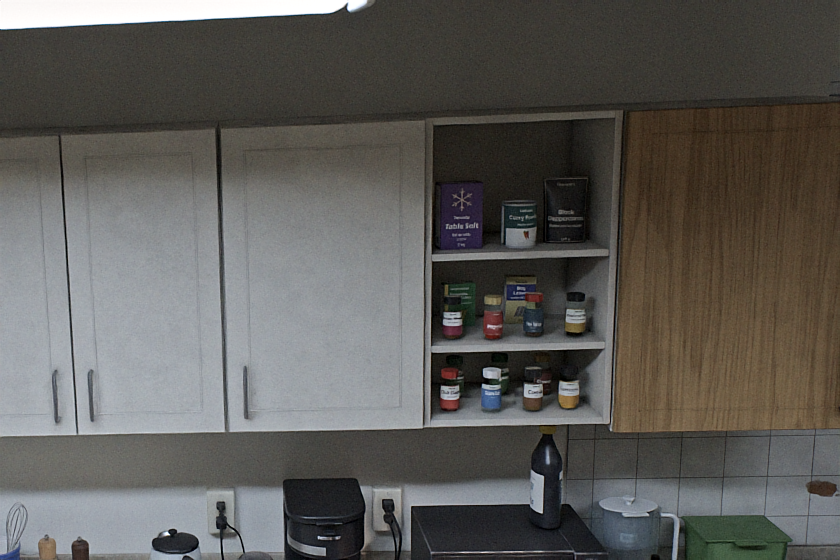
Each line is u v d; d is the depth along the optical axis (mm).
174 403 2515
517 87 2636
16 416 2549
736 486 2787
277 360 2476
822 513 2785
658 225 2356
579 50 2608
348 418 2491
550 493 2601
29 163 2426
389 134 2355
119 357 2502
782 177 2317
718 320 2388
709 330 2394
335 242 2411
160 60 2685
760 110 2292
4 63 2715
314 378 2478
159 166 2406
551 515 2611
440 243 2470
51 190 2435
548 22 2600
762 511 2796
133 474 2911
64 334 2501
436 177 2683
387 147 2361
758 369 2403
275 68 2669
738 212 2338
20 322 2503
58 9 1238
